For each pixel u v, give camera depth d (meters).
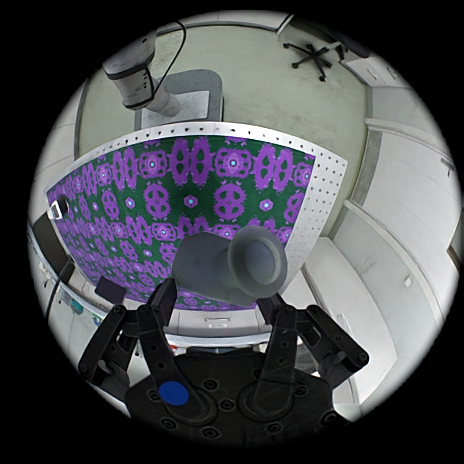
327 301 0.689
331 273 0.908
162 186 0.193
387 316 0.439
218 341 0.469
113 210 0.188
